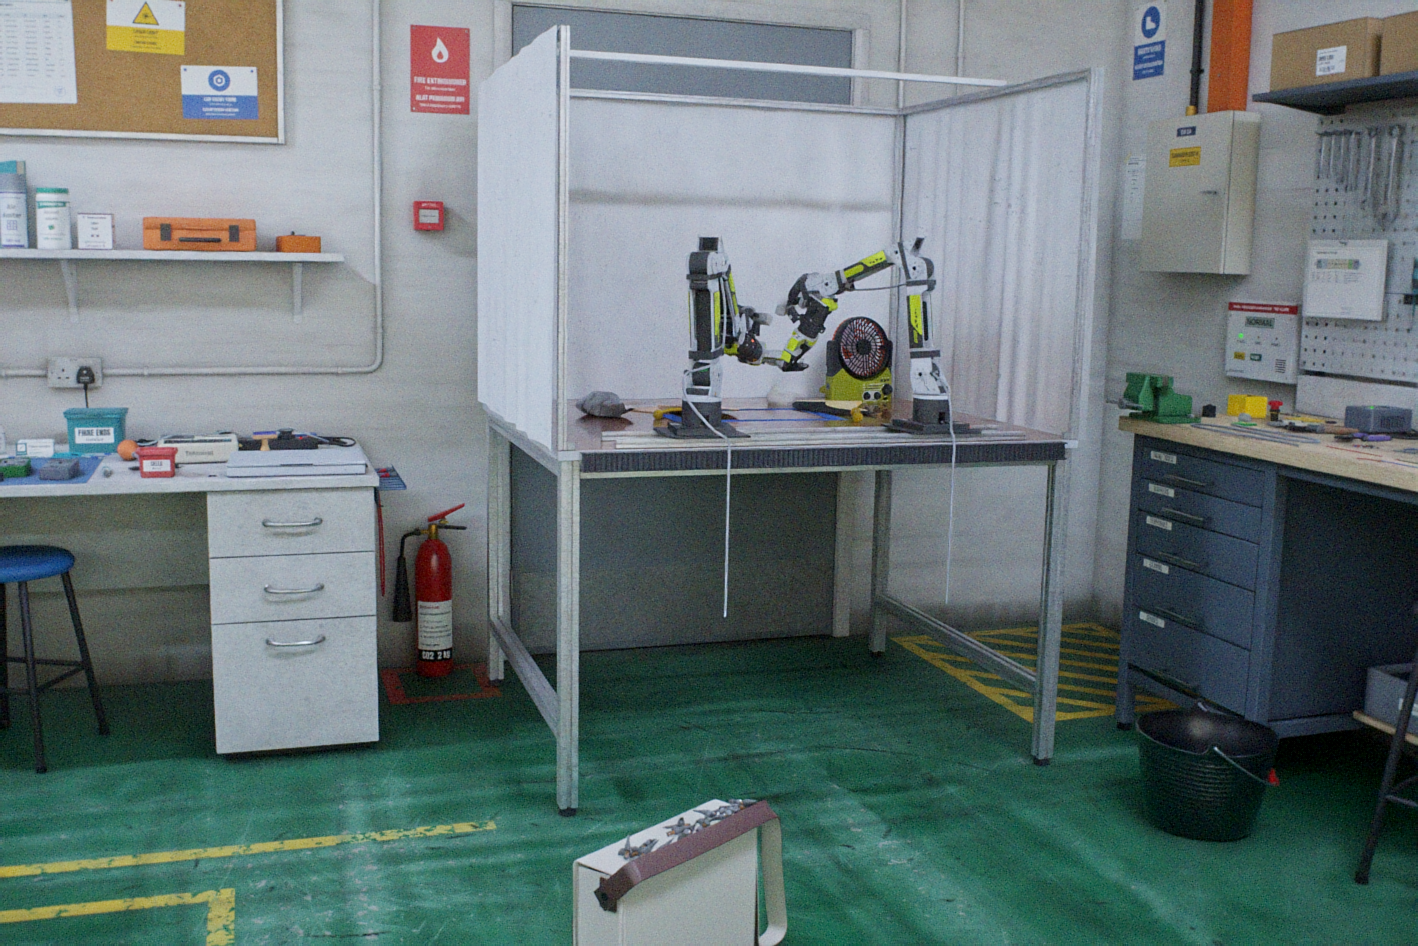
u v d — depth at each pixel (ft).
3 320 12.809
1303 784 11.604
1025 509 16.635
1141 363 16.020
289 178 13.441
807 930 8.913
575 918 7.650
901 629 16.335
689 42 14.509
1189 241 14.515
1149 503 12.425
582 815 10.702
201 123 13.073
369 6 13.440
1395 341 12.028
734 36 14.653
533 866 9.773
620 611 15.189
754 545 15.585
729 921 8.152
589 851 10.048
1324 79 11.794
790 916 9.103
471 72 13.843
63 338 13.000
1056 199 11.822
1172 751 10.319
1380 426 11.539
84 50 12.653
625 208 13.820
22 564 11.225
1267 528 10.961
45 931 8.593
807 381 14.672
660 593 15.307
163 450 11.179
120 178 12.955
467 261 14.108
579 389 13.954
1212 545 11.610
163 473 11.215
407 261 13.917
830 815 10.806
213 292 13.372
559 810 10.688
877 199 14.625
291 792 11.001
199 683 13.728
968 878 9.721
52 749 11.778
